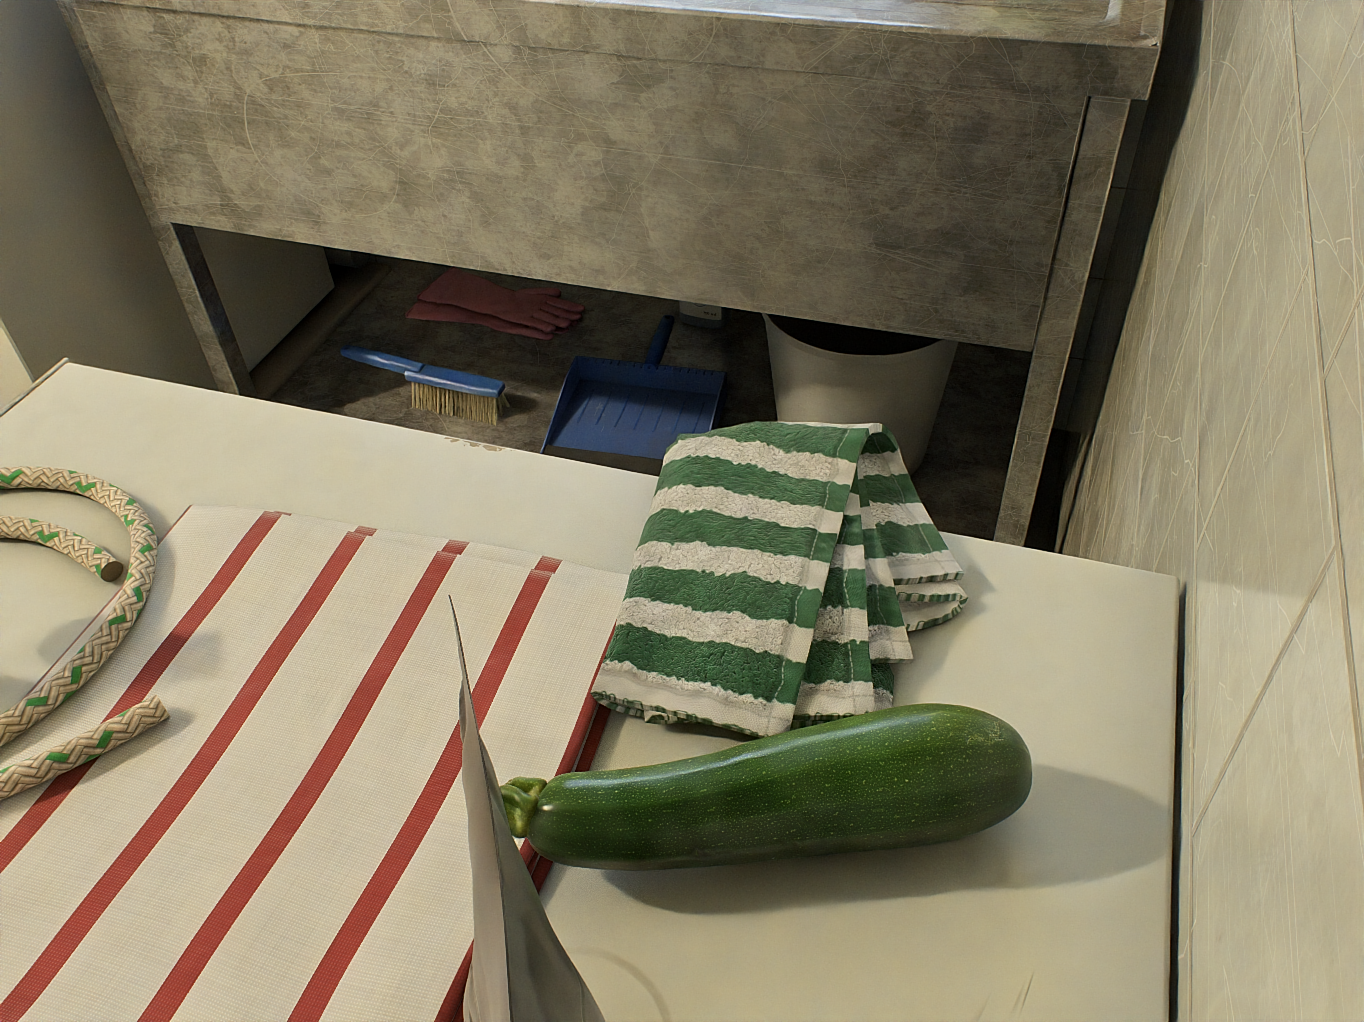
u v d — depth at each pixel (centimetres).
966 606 52.5
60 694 49.5
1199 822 41.5
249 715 49.1
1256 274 52.1
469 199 130.5
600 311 197.2
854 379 144.2
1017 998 39.6
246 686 50.3
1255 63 66.5
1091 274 178.4
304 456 62.5
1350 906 25.8
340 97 126.9
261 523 57.4
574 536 57.0
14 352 151.6
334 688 49.9
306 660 51.2
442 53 119.1
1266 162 55.7
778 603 49.1
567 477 60.3
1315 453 36.0
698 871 43.5
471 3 113.7
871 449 57.6
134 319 169.5
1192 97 98.7
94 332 162.9
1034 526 182.6
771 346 152.0
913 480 162.3
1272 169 53.8
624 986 40.5
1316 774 29.8
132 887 43.5
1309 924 28.2
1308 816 29.8
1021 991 39.7
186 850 44.5
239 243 188.0
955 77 103.2
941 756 40.9
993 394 175.6
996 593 53.0
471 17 114.7
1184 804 44.5
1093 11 103.8
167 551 56.6
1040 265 113.3
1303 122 49.0
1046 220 110.0
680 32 108.6
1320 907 27.7
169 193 145.2
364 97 125.9
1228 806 37.9
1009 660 50.1
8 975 41.3
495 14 113.6
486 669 50.3
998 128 105.6
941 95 105.2
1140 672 49.4
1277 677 35.1
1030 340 119.2
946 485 161.2
